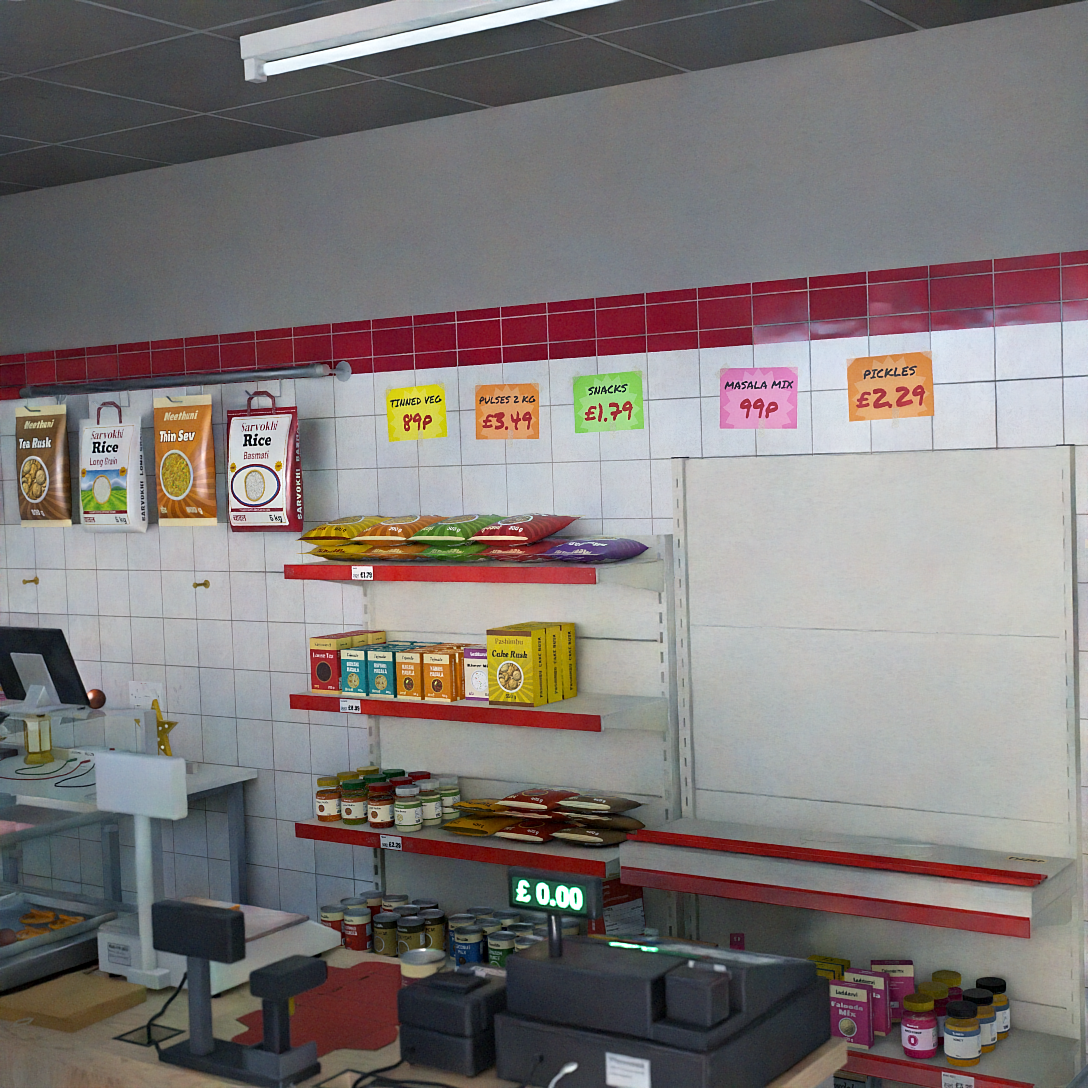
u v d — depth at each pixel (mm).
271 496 4667
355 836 4411
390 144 4660
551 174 4368
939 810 3854
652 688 4266
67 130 4565
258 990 2486
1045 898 3491
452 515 4621
